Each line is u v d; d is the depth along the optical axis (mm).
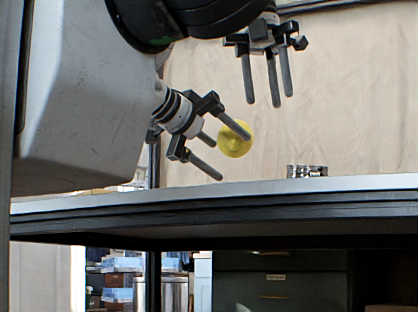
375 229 1479
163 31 568
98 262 6052
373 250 2060
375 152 1664
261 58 1800
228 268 1964
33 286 2685
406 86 1621
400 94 1621
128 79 581
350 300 1822
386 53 1640
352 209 884
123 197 1042
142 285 3047
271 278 1902
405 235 1577
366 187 864
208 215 984
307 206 922
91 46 527
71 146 554
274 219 936
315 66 1720
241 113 1830
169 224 1017
